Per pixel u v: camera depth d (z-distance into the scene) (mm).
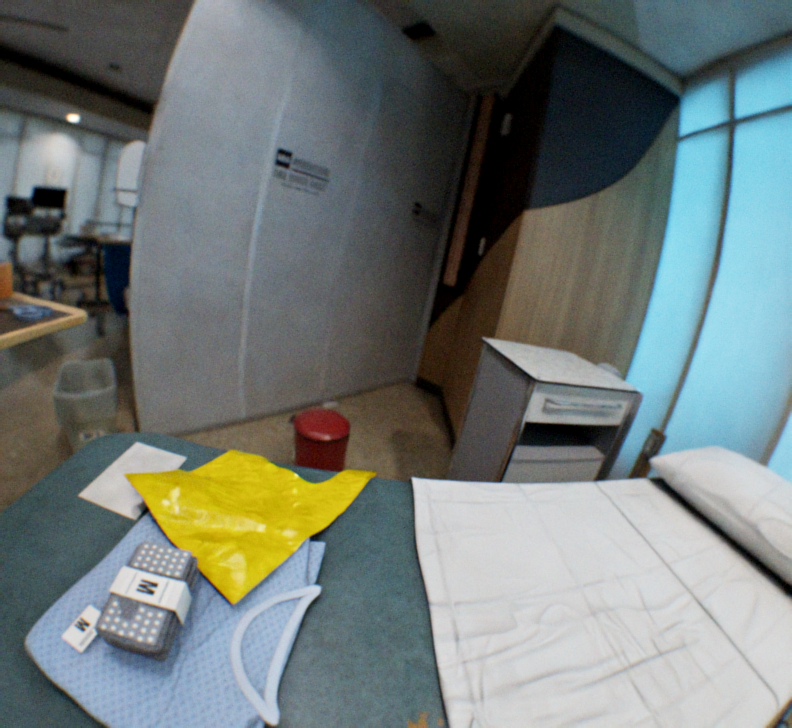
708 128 1185
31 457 773
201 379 1420
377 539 452
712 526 521
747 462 603
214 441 1430
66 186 3435
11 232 2219
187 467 476
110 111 3124
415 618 323
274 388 1814
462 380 2044
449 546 458
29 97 1858
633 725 159
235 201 1307
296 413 1941
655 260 1587
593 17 1137
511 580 401
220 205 1257
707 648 234
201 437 1423
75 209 3766
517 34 1487
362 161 1812
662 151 1426
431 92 2043
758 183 934
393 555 426
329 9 1217
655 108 1364
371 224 2049
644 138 1407
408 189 2212
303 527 409
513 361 929
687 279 1386
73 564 213
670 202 1509
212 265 1319
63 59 1885
